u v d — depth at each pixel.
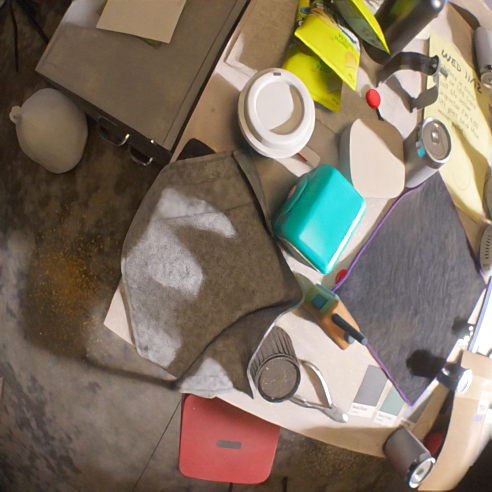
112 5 0.675
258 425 0.704
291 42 0.443
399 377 0.450
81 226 1.372
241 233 0.455
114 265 1.365
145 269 0.450
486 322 0.454
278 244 0.413
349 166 0.417
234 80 0.475
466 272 0.458
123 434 1.328
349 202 0.342
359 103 0.471
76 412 1.330
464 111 0.469
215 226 0.454
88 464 1.314
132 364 1.346
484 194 0.459
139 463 1.320
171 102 0.676
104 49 0.682
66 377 1.339
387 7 0.363
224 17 0.685
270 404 0.454
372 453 0.447
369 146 0.412
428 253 0.460
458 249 0.460
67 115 1.181
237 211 0.448
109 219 1.374
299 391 0.455
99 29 0.685
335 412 0.444
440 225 0.462
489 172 0.471
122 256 0.457
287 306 0.420
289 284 0.447
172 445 1.327
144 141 0.796
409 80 0.477
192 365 0.442
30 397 1.329
